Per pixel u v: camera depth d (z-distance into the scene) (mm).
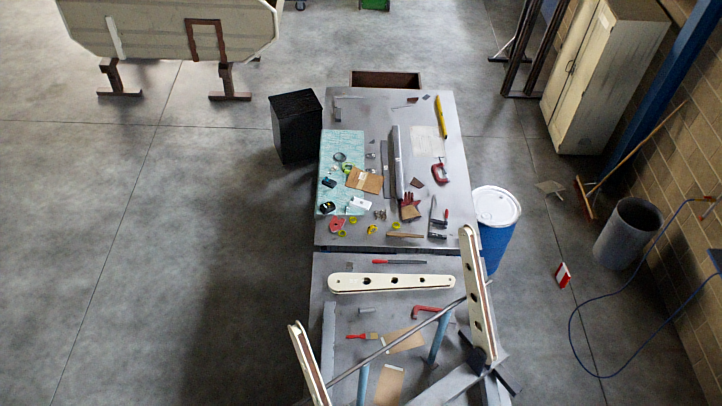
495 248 4548
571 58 5646
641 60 5034
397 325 3561
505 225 4338
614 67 5096
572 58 5621
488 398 3135
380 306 3652
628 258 4858
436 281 3749
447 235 4085
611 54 4988
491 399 3131
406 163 4590
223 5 5471
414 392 3264
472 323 2975
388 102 5138
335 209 4205
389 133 4840
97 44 5822
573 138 5786
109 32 5695
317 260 3885
